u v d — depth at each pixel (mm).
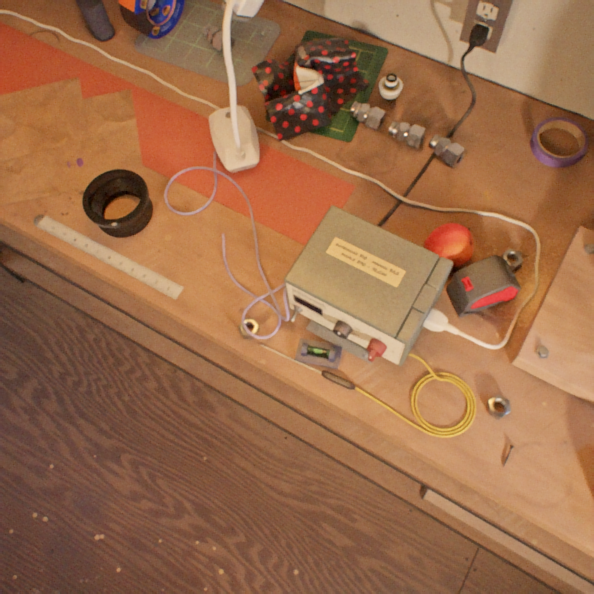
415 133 1094
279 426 1701
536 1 1004
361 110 1121
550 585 1499
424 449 914
